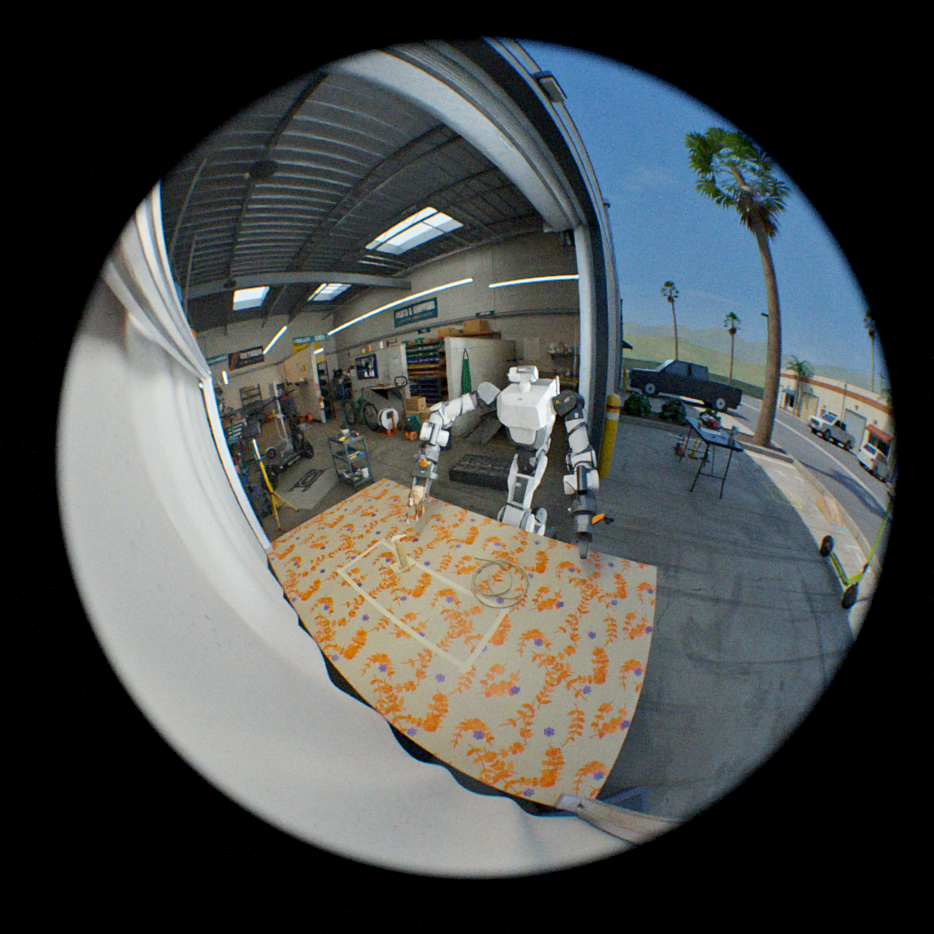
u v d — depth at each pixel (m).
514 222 3.663
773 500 1.642
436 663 0.469
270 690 0.099
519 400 1.077
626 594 0.601
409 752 0.407
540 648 0.495
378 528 0.991
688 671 0.635
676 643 0.842
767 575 0.867
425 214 3.633
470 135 0.543
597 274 1.853
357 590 0.678
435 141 1.235
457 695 0.386
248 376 7.051
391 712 0.327
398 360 4.584
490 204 3.094
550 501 2.456
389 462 3.562
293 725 0.082
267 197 1.150
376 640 0.517
